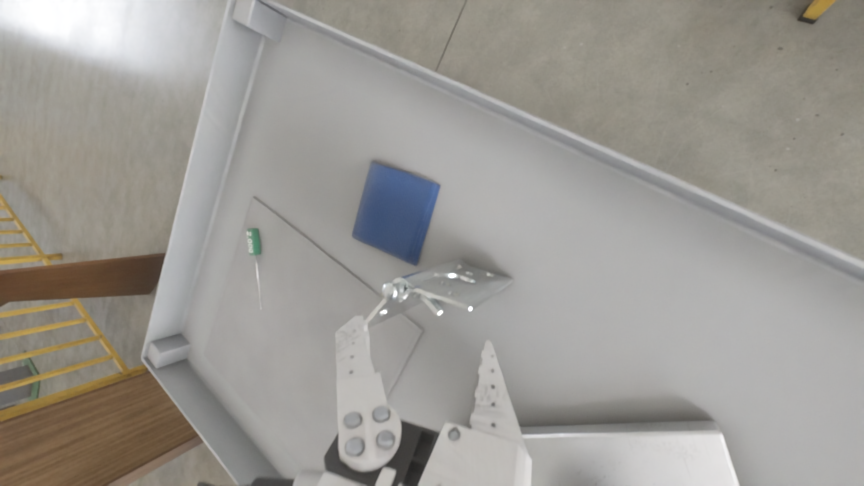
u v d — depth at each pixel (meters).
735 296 0.204
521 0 0.972
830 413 0.190
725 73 0.787
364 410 0.125
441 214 0.286
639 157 0.874
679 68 0.824
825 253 0.162
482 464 0.114
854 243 0.715
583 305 0.242
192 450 1.932
